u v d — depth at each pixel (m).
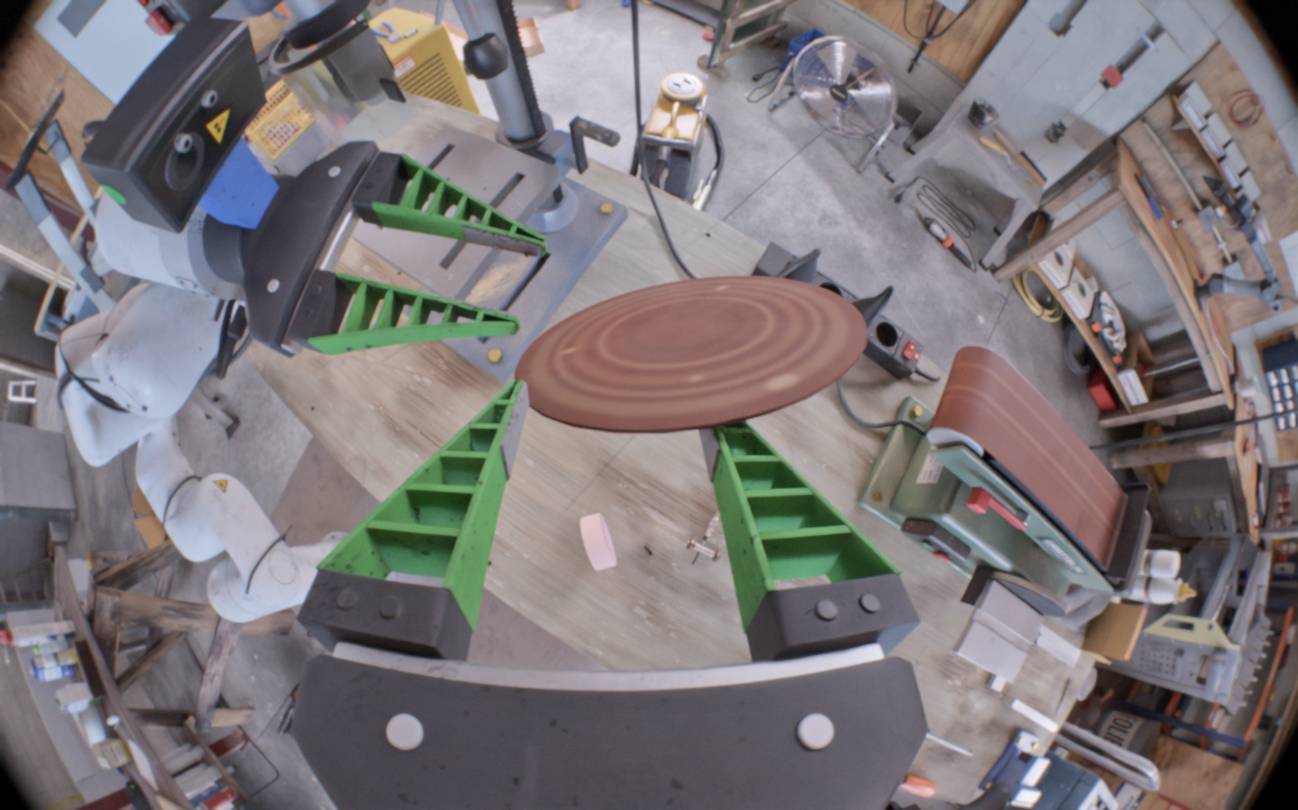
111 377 0.122
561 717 0.050
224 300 0.188
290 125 1.440
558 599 0.530
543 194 0.399
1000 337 1.478
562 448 0.563
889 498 0.527
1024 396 0.322
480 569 0.088
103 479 1.364
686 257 0.608
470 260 0.378
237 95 0.078
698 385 0.133
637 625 0.524
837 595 0.071
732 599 0.529
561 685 0.061
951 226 1.560
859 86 1.327
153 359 0.140
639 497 0.552
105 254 0.101
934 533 0.419
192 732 0.784
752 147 1.618
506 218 0.164
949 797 0.445
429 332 0.153
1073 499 0.303
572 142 0.392
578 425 0.127
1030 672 0.485
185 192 0.076
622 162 1.601
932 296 1.505
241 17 0.093
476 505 0.088
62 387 0.144
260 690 1.216
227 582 0.359
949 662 0.500
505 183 0.393
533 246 0.166
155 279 0.124
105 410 0.225
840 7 1.350
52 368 1.418
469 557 0.081
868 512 0.545
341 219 0.149
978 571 0.437
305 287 0.141
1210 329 0.603
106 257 0.103
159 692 1.136
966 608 0.515
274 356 0.590
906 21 1.172
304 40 0.145
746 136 1.630
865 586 0.073
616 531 0.545
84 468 1.371
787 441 0.563
